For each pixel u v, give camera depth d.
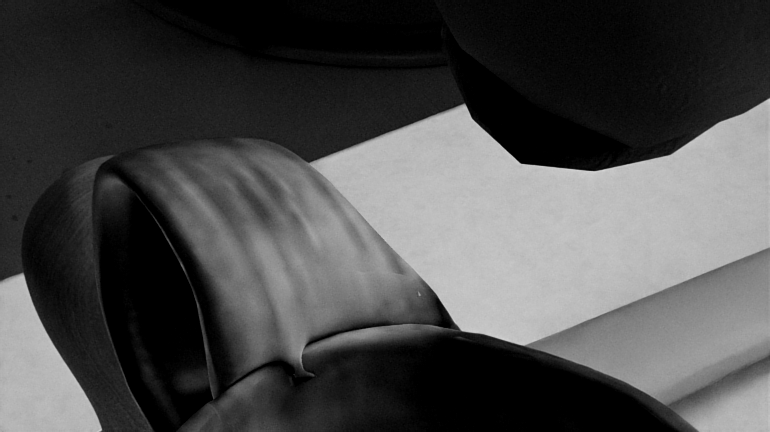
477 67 0.096
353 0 0.598
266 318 0.216
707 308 0.406
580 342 0.399
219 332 0.215
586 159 0.094
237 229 0.217
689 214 0.454
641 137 0.089
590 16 0.082
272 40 0.582
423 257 0.448
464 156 0.474
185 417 0.265
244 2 0.570
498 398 0.224
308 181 0.227
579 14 0.083
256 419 0.219
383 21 0.587
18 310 0.441
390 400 0.226
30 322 0.438
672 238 0.448
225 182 0.223
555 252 0.446
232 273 0.215
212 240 0.216
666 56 0.083
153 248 0.256
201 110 0.562
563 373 0.218
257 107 0.562
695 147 0.472
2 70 0.583
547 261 0.444
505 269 0.443
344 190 0.467
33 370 0.427
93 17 0.601
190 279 0.216
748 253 0.443
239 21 0.576
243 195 0.221
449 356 0.222
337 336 0.221
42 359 0.429
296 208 0.222
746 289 0.411
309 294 0.218
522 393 0.222
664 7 0.081
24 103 0.570
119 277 0.260
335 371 0.222
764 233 0.448
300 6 0.596
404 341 0.222
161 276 0.262
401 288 0.222
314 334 0.219
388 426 0.228
